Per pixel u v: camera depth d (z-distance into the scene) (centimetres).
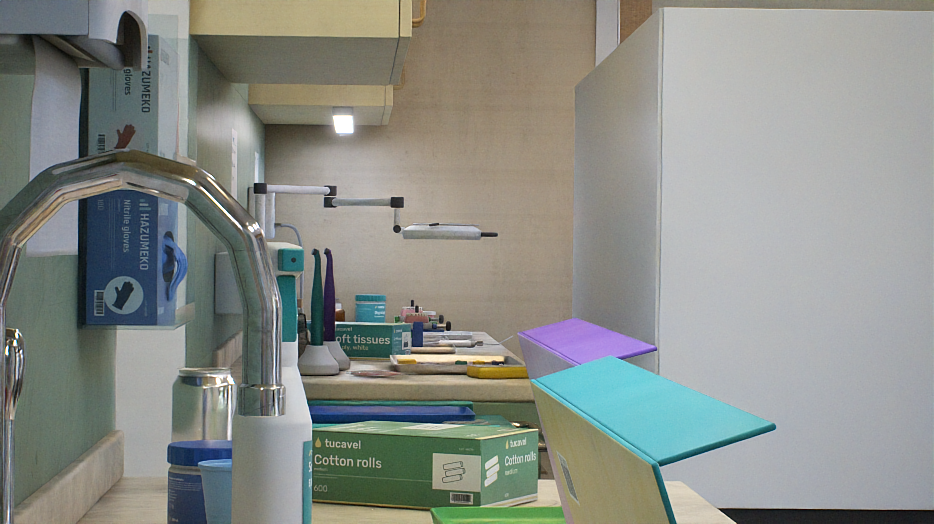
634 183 383.4
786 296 348.0
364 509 219.1
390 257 633.3
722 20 347.4
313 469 223.8
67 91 154.5
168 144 224.4
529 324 635.4
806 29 347.7
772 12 347.5
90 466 214.7
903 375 348.6
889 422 348.6
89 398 222.8
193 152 359.4
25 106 177.9
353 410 403.0
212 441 205.5
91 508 217.4
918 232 348.4
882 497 348.7
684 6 1251.3
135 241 213.4
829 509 349.2
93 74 213.0
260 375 125.2
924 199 348.4
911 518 349.4
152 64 213.3
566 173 635.4
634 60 385.9
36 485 186.4
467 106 633.9
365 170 632.7
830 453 348.4
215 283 415.0
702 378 347.8
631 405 51.1
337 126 586.6
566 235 635.6
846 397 348.4
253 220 125.8
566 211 635.5
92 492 216.5
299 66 412.9
